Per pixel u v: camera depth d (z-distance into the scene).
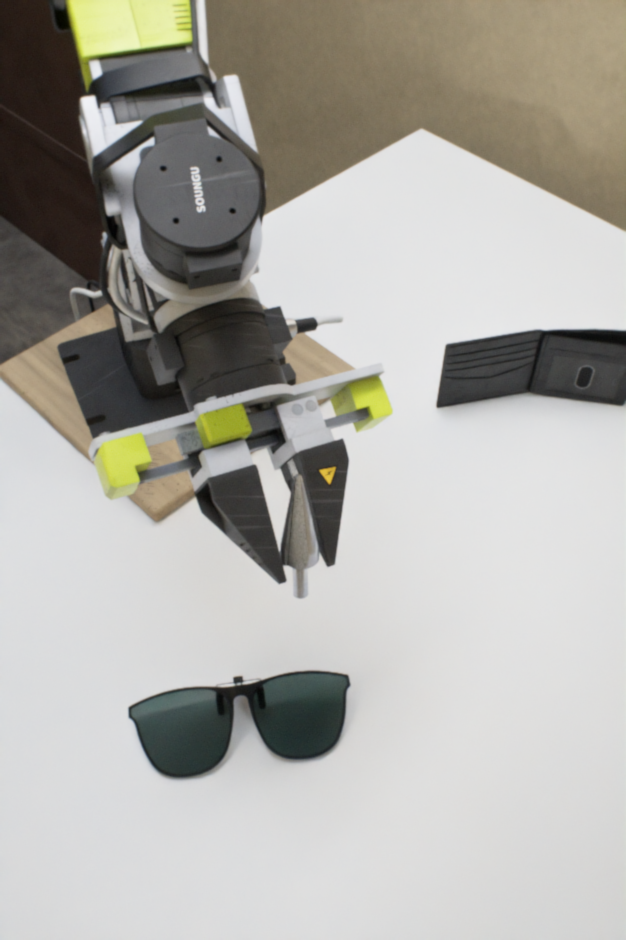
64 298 2.201
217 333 0.458
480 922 0.525
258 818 0.563
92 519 0.709
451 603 0.663
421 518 0.712
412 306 0.873
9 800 0.569
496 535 0.702
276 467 0.492
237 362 0.457
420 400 0.793
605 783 0.578
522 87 1.047
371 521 0.710
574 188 1.074
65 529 0.703
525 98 1.052
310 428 0.471
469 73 1.089
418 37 1.113
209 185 0.402
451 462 0.748
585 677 0.625
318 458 0.460
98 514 0.713
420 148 1.052
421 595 0.667
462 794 0.573
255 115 1.427
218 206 0.401
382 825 0.561
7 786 0.574
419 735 0.598
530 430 0.772
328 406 0.788
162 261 0.423
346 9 1.170
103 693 0.616
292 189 1.466
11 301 2.194
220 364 0.456
